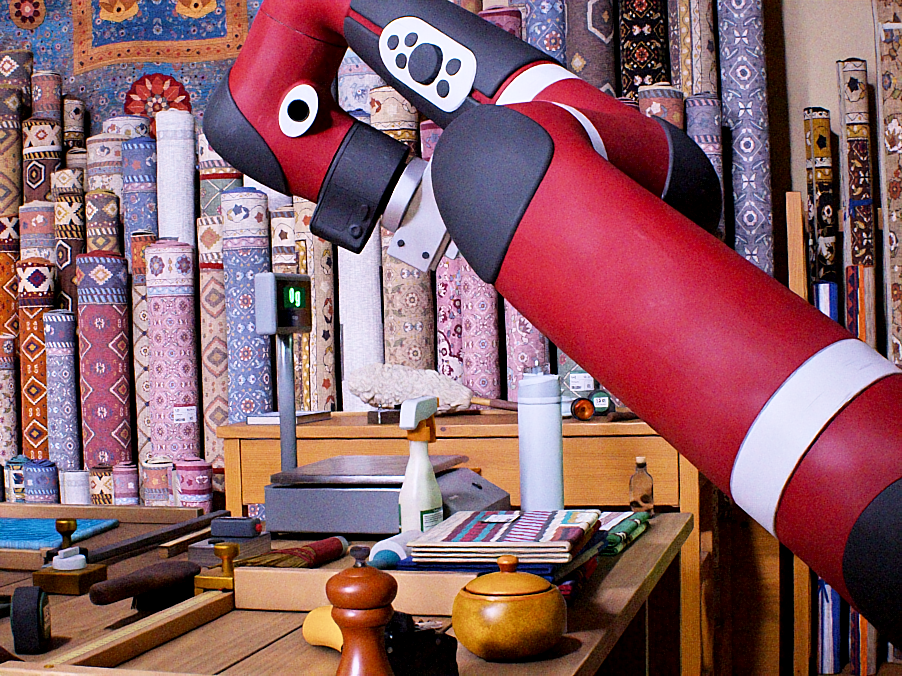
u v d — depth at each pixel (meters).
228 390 4.300
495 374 4.099
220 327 4.363
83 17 5.322
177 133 4.523
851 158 4.477
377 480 2.242
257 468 3.785
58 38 5.354
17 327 4.747
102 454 4.397
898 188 4.415
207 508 4.150
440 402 3.897
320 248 4.210
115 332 4.414
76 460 4.458
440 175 0.896
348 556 2.127
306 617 1.521
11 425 4.512
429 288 4.184
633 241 0.783
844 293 4.673
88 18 5.316
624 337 0.770
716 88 4.327
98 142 4.835
